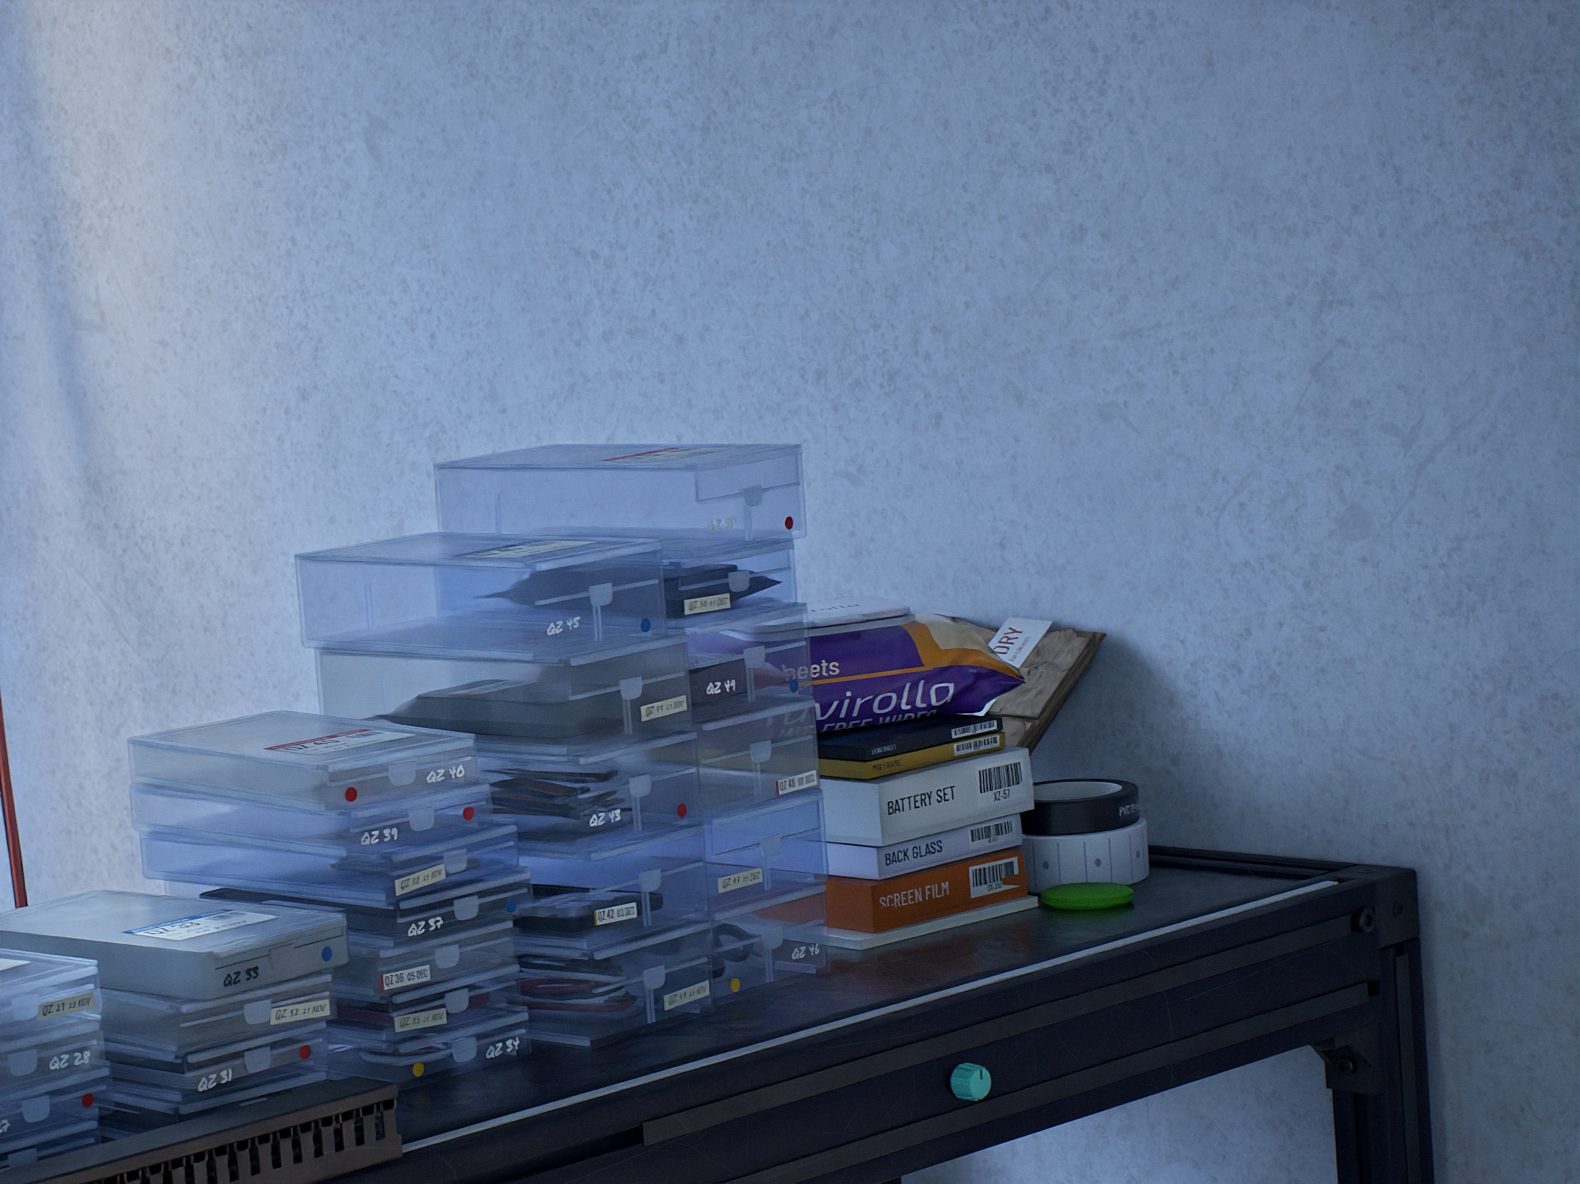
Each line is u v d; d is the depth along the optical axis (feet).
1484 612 8.318
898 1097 7.514
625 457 7.915
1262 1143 8.861
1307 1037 8.232
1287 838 8.719
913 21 9.155
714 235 9.643
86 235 11.240
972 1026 7.630
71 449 11.396
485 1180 6.961
